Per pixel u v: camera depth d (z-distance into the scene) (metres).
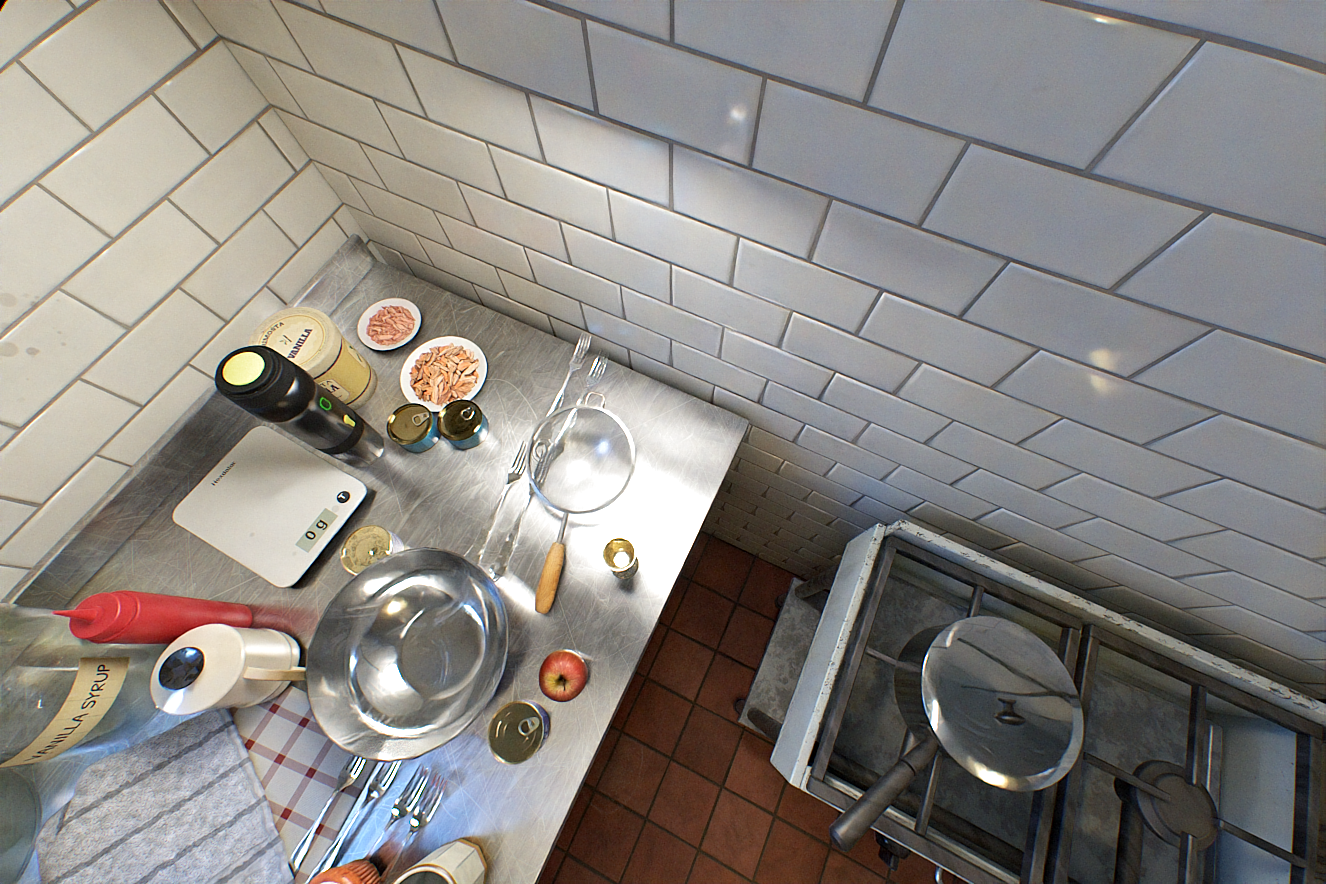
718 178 0.466
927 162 0.374
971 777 0.786
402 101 0.565
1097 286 0.400
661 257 0.596
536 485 0.720
